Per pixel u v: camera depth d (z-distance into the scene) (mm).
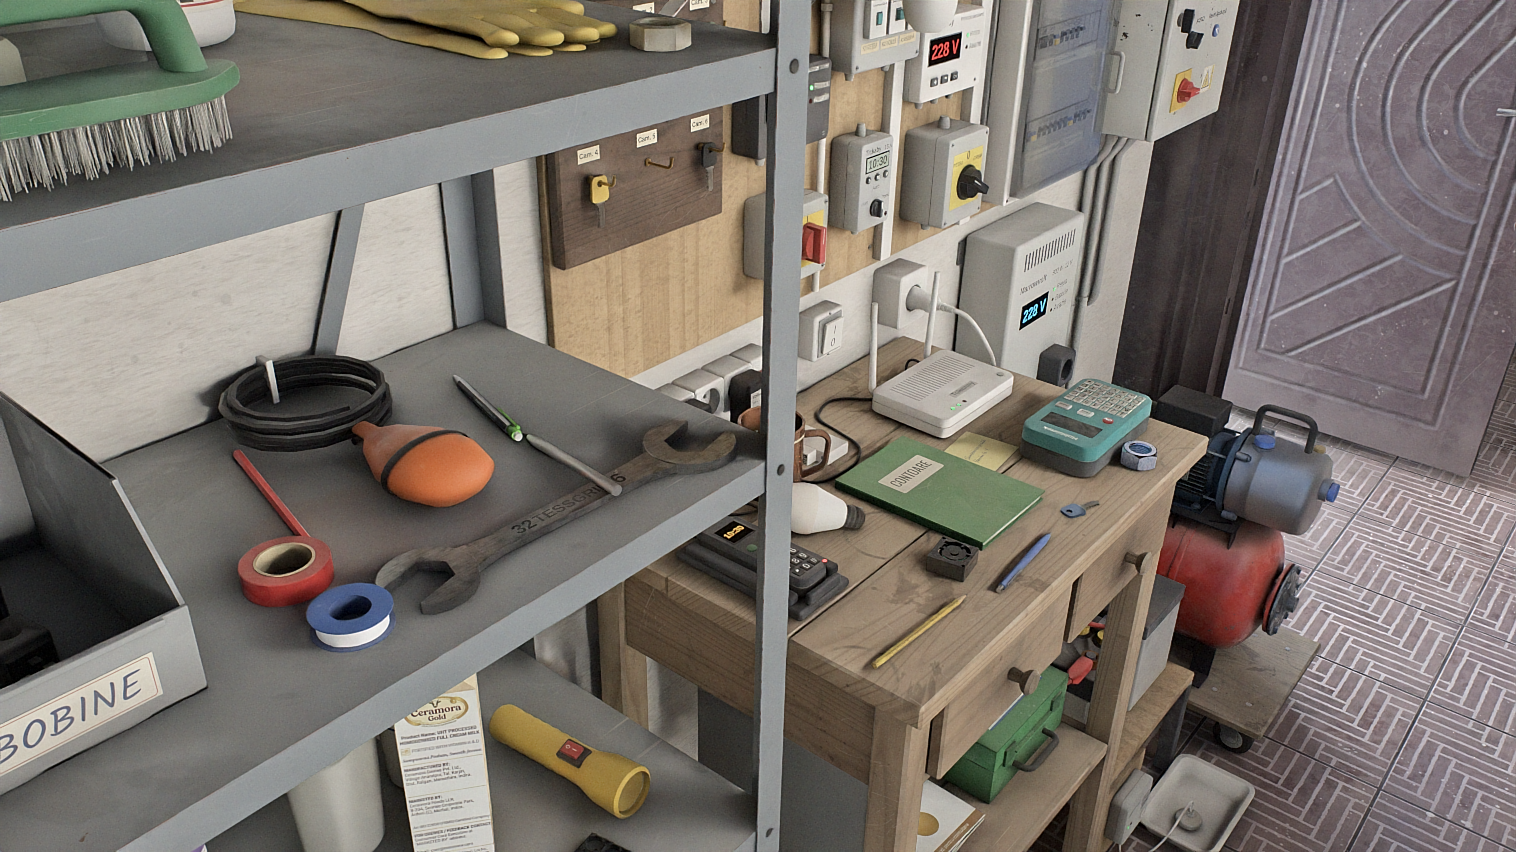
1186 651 2599
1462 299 3282
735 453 1010
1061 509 1481
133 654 700
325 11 895
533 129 698
